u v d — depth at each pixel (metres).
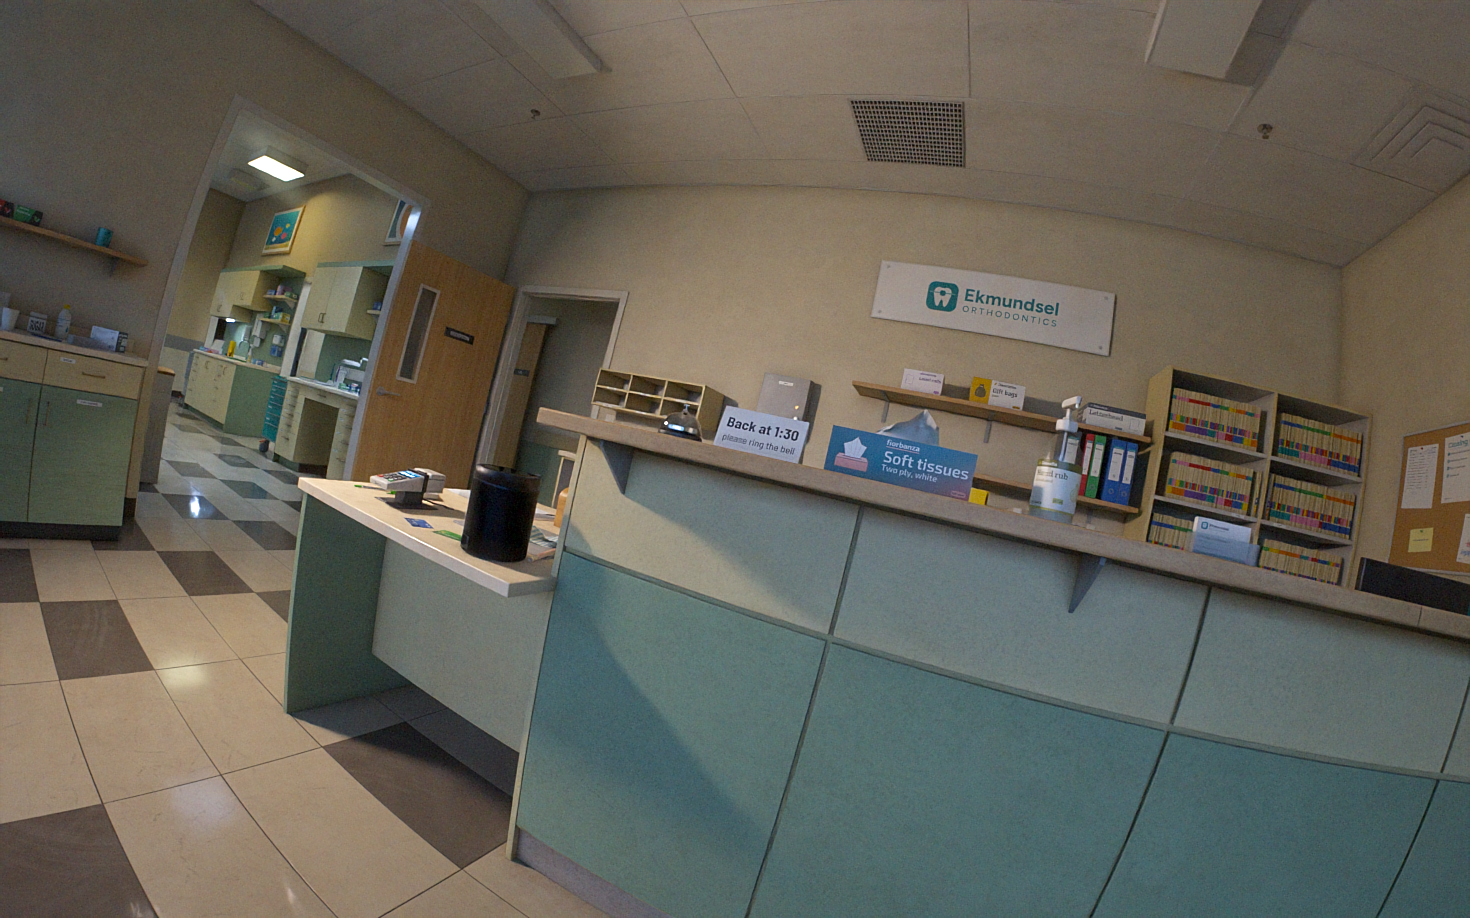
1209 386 2.376
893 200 3.283
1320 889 0.532
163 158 1.943
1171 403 2.348
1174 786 0.671
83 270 1.731
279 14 2.164
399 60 2.662
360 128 2.946
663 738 1.000
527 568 1.135
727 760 0.949
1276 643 0.638
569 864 1.076
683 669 0.999
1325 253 2.173
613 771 1.033
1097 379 2.759
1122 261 2.742
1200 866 0.630
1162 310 2.640
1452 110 0.978
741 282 3.616
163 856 0.685
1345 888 0.511
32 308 1.534
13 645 0.915
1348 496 1.934
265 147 5.165
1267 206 2.089
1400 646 0.545
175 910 0.594
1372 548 1.760
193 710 1.146
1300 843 0.566
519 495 1.130
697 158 3.445
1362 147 1.425
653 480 1.059
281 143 5.087
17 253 1.403
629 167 3.745
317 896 0.799
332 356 5.425
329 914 0.770
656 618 1.029
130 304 1.999
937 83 2.212
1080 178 2.545
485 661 1.416
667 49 2.393
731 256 3.664
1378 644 0.564
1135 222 2.721
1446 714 0.486
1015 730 0.780
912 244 3.216
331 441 4.932
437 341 3.722
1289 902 0.551
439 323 3.702
